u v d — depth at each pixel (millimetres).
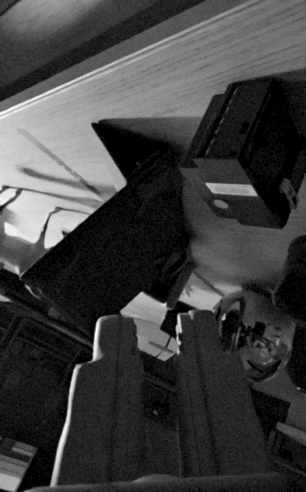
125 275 589
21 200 864
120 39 543
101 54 425
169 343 1852
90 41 622
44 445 7561
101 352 123
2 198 907
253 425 96
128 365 117
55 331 3097
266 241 571
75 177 650
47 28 1435
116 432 97
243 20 296
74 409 104
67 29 1399
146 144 476
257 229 553
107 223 464
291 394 2873
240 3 290
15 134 607
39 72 724
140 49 365
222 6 306
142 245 565
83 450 93
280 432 8088
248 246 608
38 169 684
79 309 565
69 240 442
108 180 611
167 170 475
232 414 99
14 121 573
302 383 824
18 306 2545
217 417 98
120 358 120
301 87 325
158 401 7027
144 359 2709
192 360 117
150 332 1859
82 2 1272
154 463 6504
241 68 333
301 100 336
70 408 105
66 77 462
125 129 477
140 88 405
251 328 665
